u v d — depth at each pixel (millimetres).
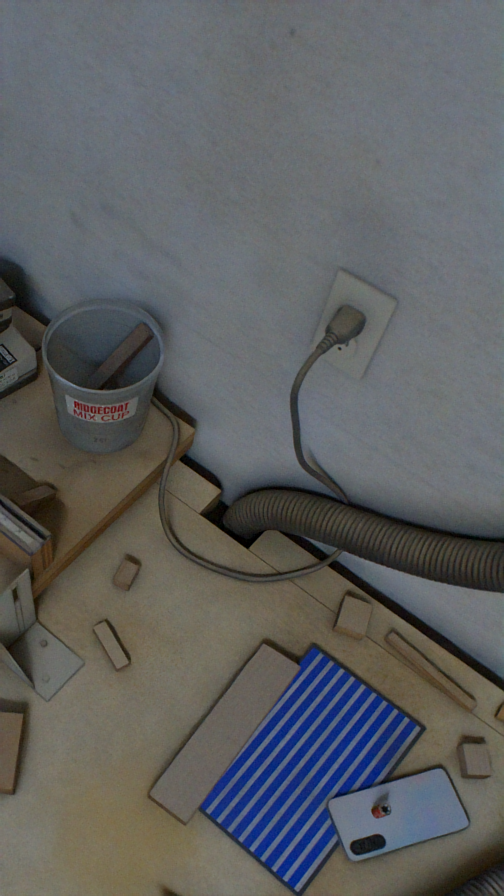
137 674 1033
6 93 949
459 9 564
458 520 917
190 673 1033
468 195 650
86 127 897
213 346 1006
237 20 685
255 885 918
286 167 752
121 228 973
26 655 1044
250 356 971
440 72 601
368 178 701
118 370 1023
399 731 992
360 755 979
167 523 1104
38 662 1039
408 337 789
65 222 1041
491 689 1018
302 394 953
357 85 651
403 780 958
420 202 683
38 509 1030
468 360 759
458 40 578
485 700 1011
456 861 927
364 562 1101
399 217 706
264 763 977
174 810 934
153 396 1181
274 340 923
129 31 769
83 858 934
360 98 657
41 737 998
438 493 909
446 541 906
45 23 834
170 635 1057
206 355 1028
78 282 1114
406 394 841
